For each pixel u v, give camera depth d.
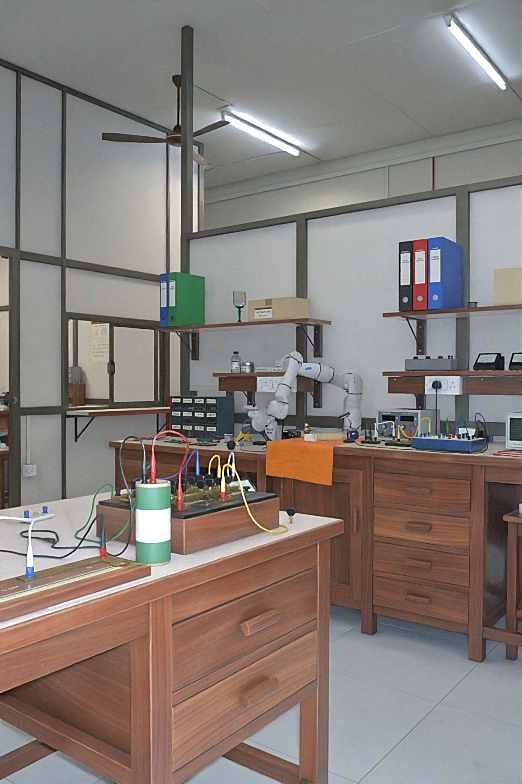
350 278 3.849
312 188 7.551
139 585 1.136
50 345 5.456
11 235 5.156
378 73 5.281
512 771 1.942
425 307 3.255
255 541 1.452
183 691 1.260
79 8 4.346
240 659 1.399
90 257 5.771
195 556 1.325
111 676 1.314
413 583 2.889
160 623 1.207
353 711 2.312
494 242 3.352
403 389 3.412
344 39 4.751
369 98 5.755
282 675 1.524
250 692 1.399
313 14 4.424
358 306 3.820
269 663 1.482
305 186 7.607
